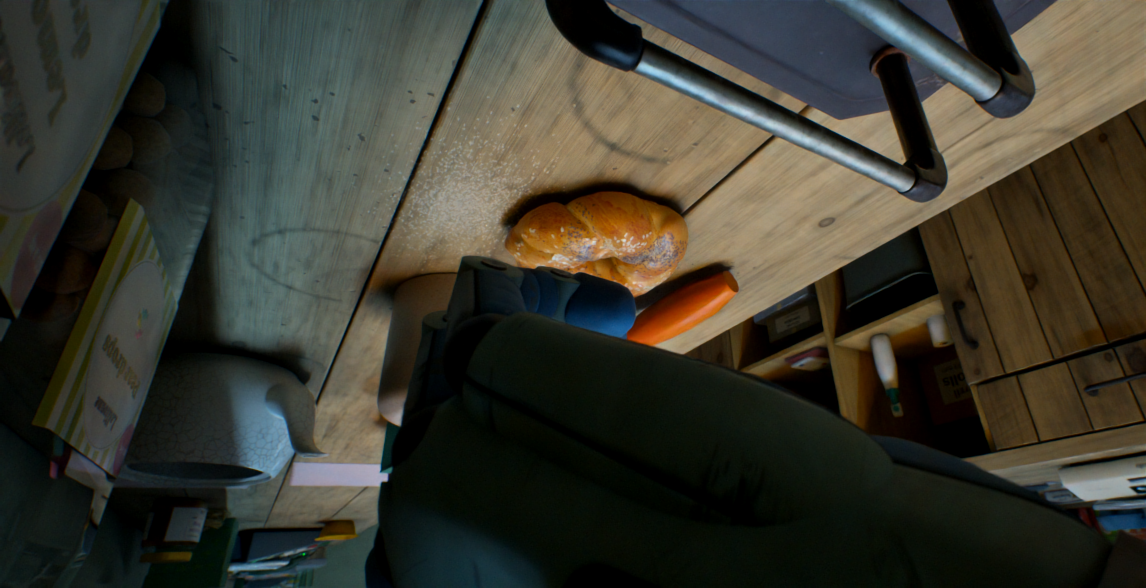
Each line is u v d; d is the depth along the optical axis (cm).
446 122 22.7
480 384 6.8
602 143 24.5
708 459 6.0
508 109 22.3
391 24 18.5
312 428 41.0
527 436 6.7
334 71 20.0
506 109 22.3
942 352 191.7
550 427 6.5
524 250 27.7
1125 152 120.7
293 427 39.9
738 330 225.6
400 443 7.7
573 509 6.4
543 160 25.2
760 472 5.9
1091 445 115.3
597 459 6.3
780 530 5.7
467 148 24.1
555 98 22.0
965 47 18.3
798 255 34.7
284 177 24.9
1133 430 110.1
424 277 33.4
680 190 27.9
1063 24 20.5
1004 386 131.5
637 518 6.2
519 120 22.9
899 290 196.2
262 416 40.6
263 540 143.4
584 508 6.3
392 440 49.1
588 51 10.5
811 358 196.3
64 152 8.5
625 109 22.8
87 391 15.4
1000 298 136.4
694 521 6.0
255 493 97.2
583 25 10.1
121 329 16.9
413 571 7.4
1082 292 122.1
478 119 22.7
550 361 6.7
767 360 203.6
